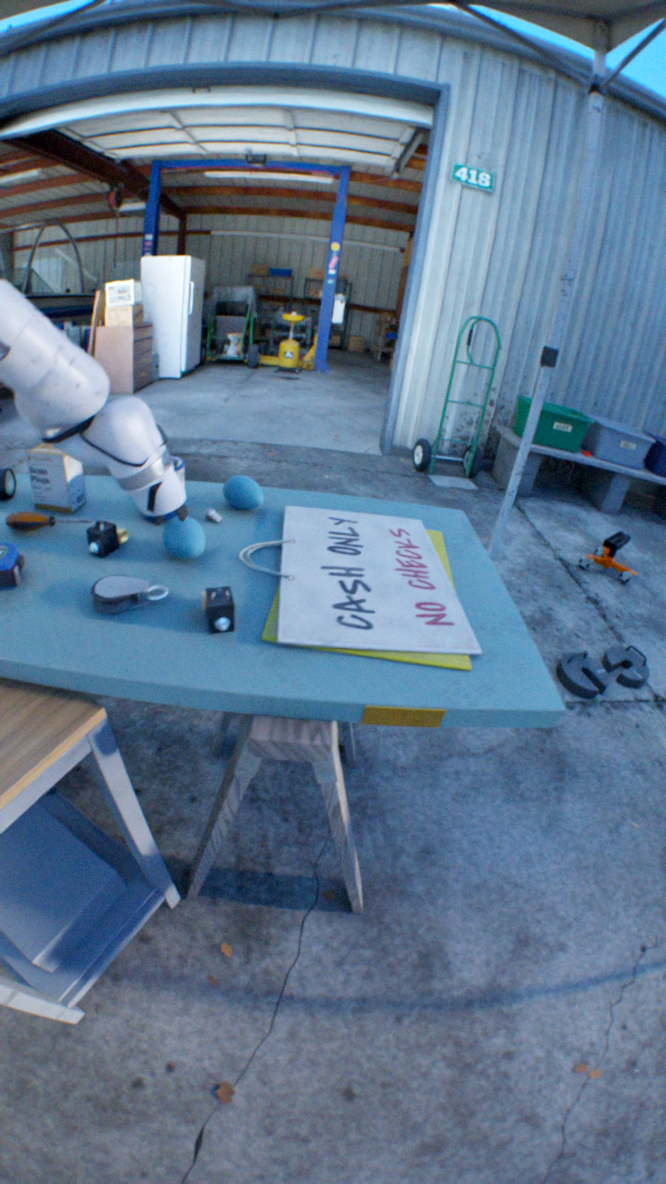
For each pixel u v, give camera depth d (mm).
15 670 453
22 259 9251
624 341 3092
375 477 3260
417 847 1103
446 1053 658
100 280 10018
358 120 3021
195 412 4270
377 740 1394
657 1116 428
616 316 2948
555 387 3376
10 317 316
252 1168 416
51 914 621
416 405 3484
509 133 2149
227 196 8306
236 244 9821
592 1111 488
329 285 6441
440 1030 704
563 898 979
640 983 748
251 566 633
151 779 1167
